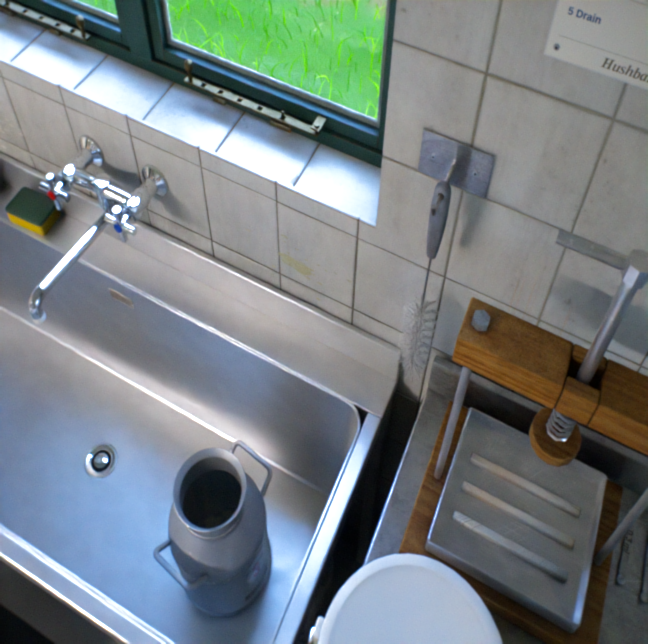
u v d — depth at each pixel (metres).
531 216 0.858
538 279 0.917
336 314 1.192
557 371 0.741
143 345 1.425
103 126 1.175
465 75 0.778
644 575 0.982
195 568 1.144
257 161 1.075
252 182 1.077
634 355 0.920
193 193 1.172
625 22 0.655
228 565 1.144
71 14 1.204
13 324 1.645
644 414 0.715
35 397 1.538
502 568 0.955
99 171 1.270
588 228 0.827
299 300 1.208
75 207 1.367
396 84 0.831
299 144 1.100
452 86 0.795
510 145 0.807
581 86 0.719
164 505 1.408
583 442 1.043
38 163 1.359
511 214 0.870
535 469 1.039
